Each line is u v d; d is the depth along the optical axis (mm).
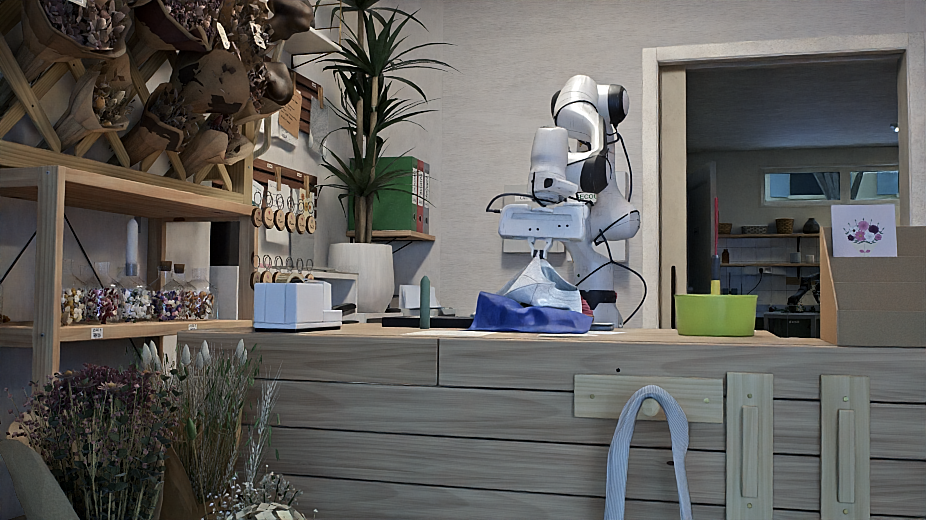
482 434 1487
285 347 1596
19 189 1585
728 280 9217
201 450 1425
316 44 3161
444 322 1960
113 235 2035
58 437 1152
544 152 2031
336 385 1566
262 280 1760
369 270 3347
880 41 3550
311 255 3401
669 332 1833
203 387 1367
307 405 1580
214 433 1386
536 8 3967
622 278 3803
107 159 2014
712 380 1373
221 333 1634
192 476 1376
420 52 4113
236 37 2044
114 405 1092
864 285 1402
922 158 3485
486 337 1517
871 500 1314
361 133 3475
